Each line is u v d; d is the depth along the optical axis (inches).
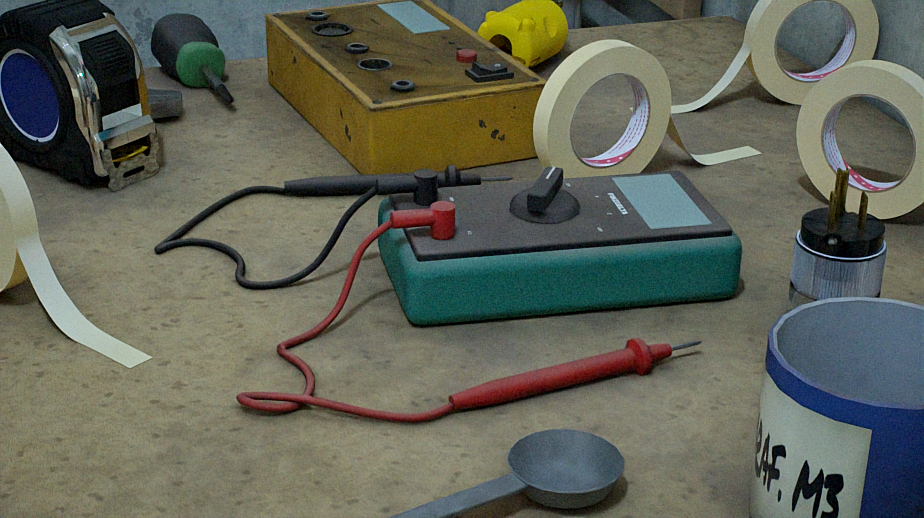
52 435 24.05
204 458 23.57
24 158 32.95
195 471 23.26
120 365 25.93
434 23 36.53
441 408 24.59
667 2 45.55
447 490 22.95
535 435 23.36
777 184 32.98
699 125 35.86
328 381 25.60
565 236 27.42
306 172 33.10
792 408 20.67
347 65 34.03
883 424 19.96
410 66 34.04
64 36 31.17
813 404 20.36
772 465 21.30
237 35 63.97
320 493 22.82
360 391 25.34
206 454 23.66
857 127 35.93
